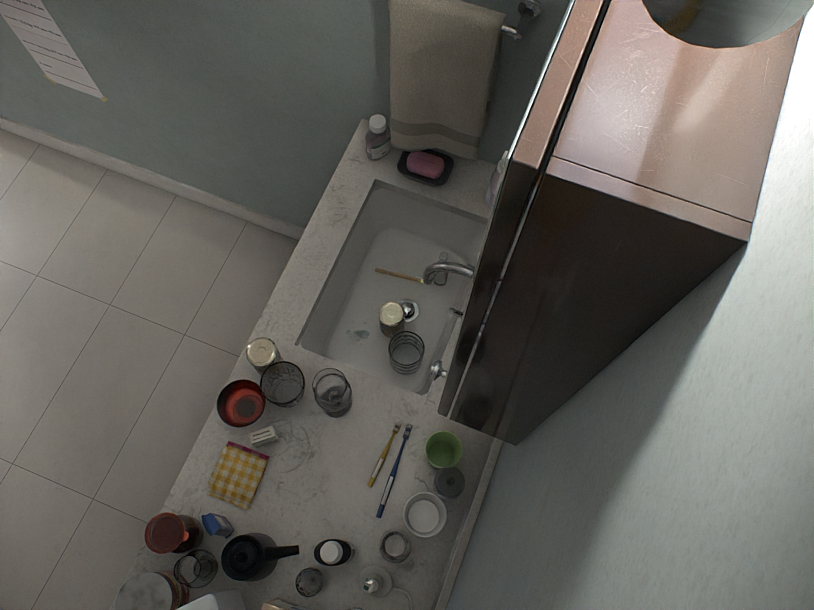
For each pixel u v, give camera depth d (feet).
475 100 4.001
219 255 7.779
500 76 4.118
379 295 5.166
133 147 7.370
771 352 0.860
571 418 2.070
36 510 6.740
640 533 1.084
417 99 4.165
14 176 8.123
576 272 1.407
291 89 5.136
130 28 5.249
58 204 7.993
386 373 4.942
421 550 3.994
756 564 0.706
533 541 1.933
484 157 4.955
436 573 3.950
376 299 5.153
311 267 4.652
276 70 4.987
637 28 1.248
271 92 5.284
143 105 6.357
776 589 0.654
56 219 7.921
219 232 7.886
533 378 2.166
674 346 1.286
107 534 6.665
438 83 4.014
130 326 7.452
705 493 0.896
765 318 0.918
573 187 1.139
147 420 7.077
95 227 7.890
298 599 3.891
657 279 1.305
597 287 1.431
